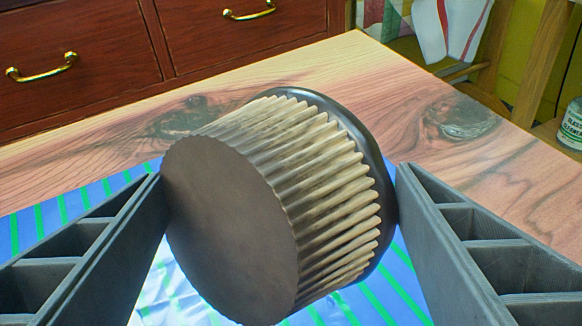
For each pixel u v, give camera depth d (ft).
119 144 1.778
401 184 0.370
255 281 0.352
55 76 2.390
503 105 5.588
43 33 2.244
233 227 0.350
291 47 3.009
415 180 0.349
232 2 2.621
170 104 1.974
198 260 0.399
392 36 4.795
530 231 1.301
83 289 0.245
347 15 3.885
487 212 0.294
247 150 0.323
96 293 0.260
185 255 0.411
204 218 0.373
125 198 0.357
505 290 0.271
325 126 0.365
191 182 0.370
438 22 3.992
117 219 0.306
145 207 0.347
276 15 2.808
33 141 1.840
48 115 2.493
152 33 2.510
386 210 0.372
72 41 2.330
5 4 2.102
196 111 1.916
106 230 0.292
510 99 5.823
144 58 2.565
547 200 1.386
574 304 0.210
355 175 0.355
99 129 1.869
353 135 0.371
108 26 2.371
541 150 1.561
